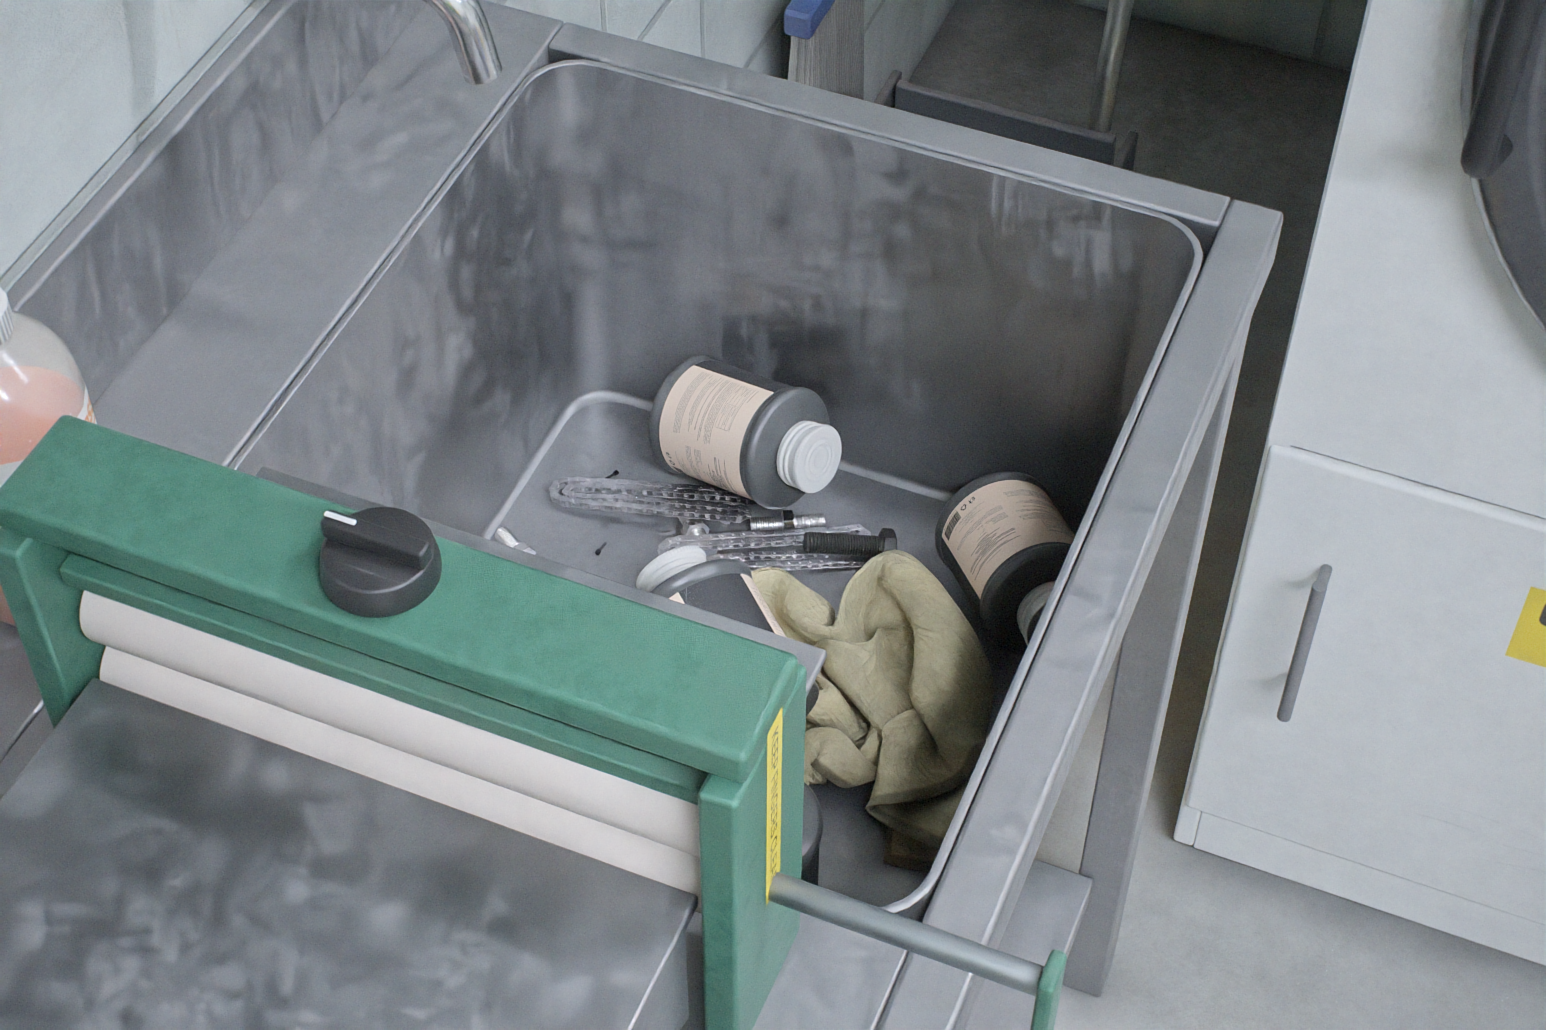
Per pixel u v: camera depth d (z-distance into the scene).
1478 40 1.476
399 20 1.637
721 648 1.002
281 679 1.088
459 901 1.059
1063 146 2.280
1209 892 2.247
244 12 1.470
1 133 1.273
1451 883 2.121
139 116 1.394
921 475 1.778
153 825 1.085
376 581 1.004
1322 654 1.976
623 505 1.751
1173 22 3.110
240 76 1.460
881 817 1.559
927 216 1.604
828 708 1.588
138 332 1.436
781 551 1.723
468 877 1.067
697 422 1.708
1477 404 1.726
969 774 1.565
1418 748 2.011
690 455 1.719
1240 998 2.173
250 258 1.498
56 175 1.332
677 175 1.668
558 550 1.747
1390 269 1.671
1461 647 1.906
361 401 1.510
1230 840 2.213
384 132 1.579
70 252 1.343
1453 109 1.559
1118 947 2.208
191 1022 1.019
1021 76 3.049
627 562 1.739
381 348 1.517
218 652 1.096
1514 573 1.826
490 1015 1.022
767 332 1.739
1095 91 2.238
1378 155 1.608
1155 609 1.766
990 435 1.721
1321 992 2.177
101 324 1.395
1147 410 1.413
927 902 1.206
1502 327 1.668
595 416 1.836
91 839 1.080
